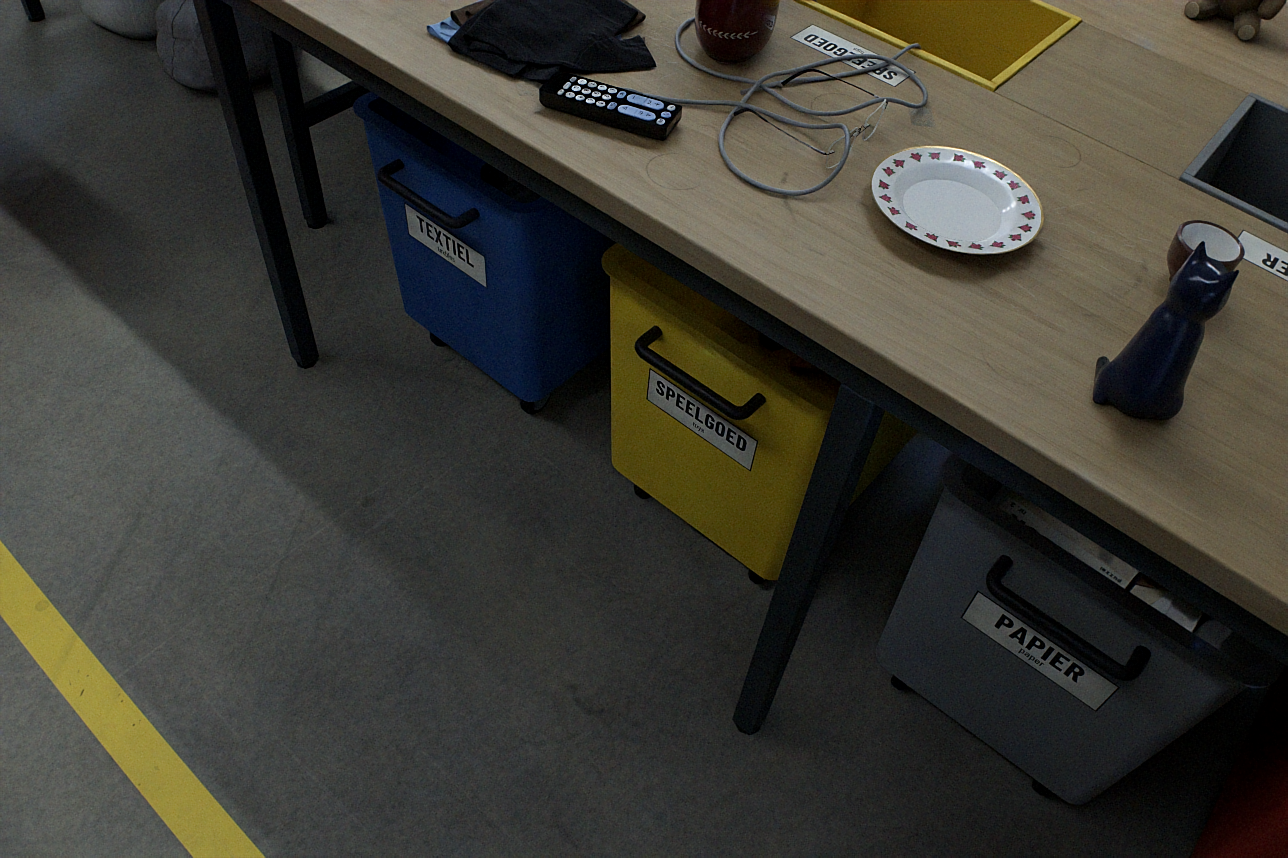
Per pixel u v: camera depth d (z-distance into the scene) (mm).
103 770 1430
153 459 1801
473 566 1702
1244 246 985
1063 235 975
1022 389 833
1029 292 915
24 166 2332
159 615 1600
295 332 1884
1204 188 1042
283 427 1869
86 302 2049
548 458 1863
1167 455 795
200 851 1368
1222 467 791
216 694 1520
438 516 1763
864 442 986
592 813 1444
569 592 1682
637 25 1185
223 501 1752
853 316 877
